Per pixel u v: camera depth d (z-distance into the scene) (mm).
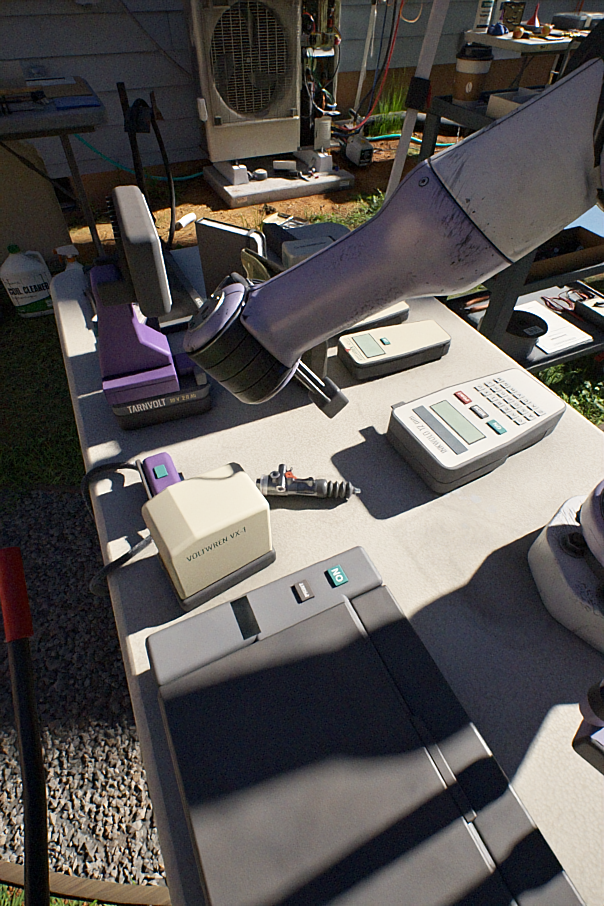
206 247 621
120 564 439
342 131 3374
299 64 2764
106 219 2938
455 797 271
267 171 3159
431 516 488
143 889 827
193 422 579
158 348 518
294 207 2950
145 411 552
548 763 343
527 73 4047
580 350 1567
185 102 3117
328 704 302
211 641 335
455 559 455
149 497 457
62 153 3019
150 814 906
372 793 271
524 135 165
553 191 166
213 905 239
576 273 1256
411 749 286
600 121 153
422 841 257
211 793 270
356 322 225
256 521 382
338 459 540
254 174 3024
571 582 389
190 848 308
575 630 402
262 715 298
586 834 315
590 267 1267
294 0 2538
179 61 2959
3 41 2570
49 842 876
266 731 292
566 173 163
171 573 366
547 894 249
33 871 537
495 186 170
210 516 363
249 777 276
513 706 368
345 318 218
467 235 178
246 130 2876
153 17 2768
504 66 3915
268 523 397
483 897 242
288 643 328
